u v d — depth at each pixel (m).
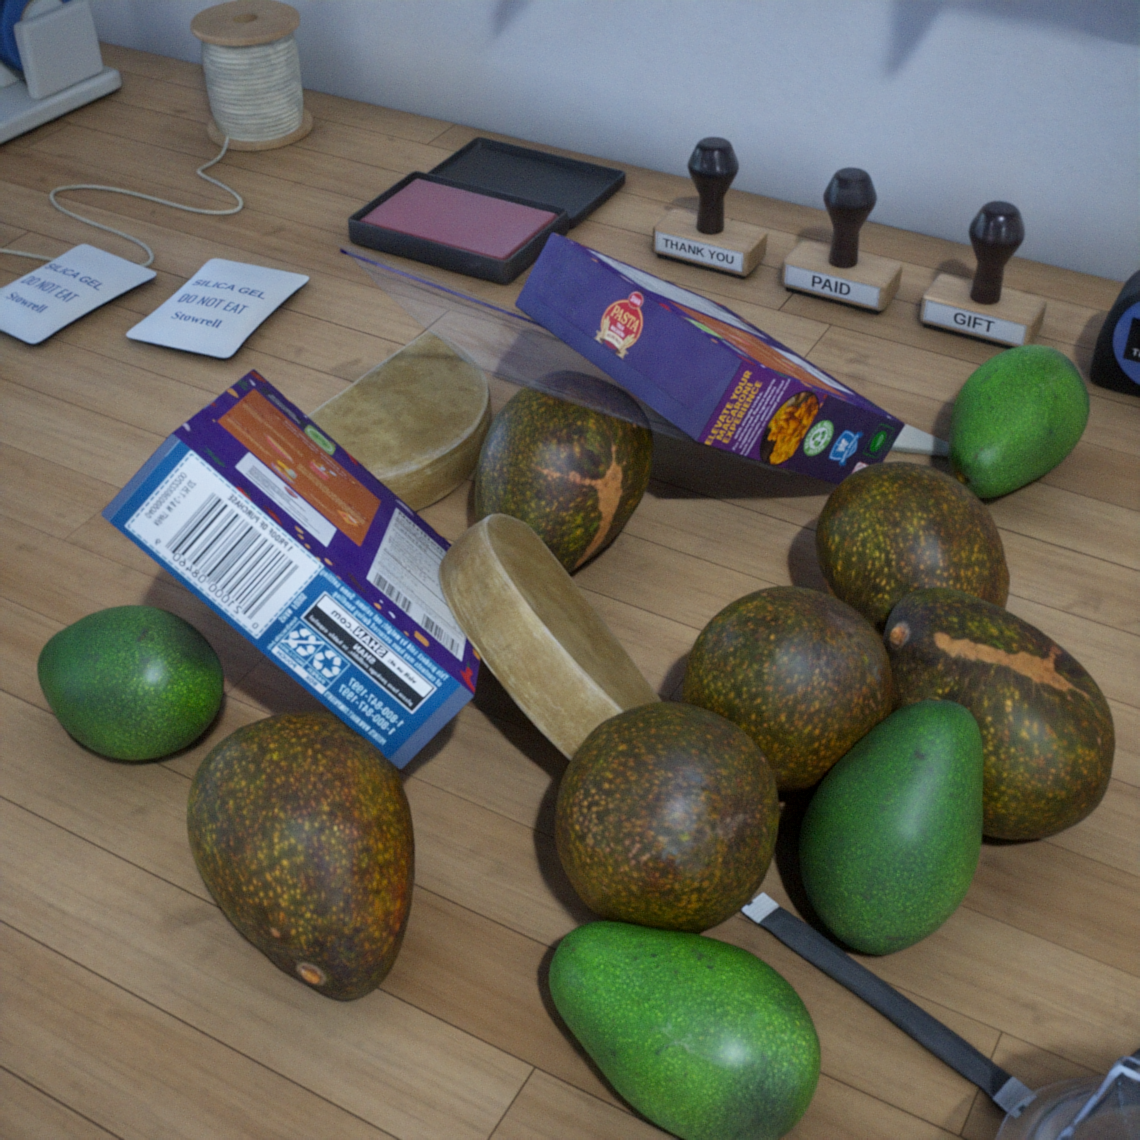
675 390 0.624
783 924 0.523
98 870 0.552
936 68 0.844
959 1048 0.485
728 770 0.465
